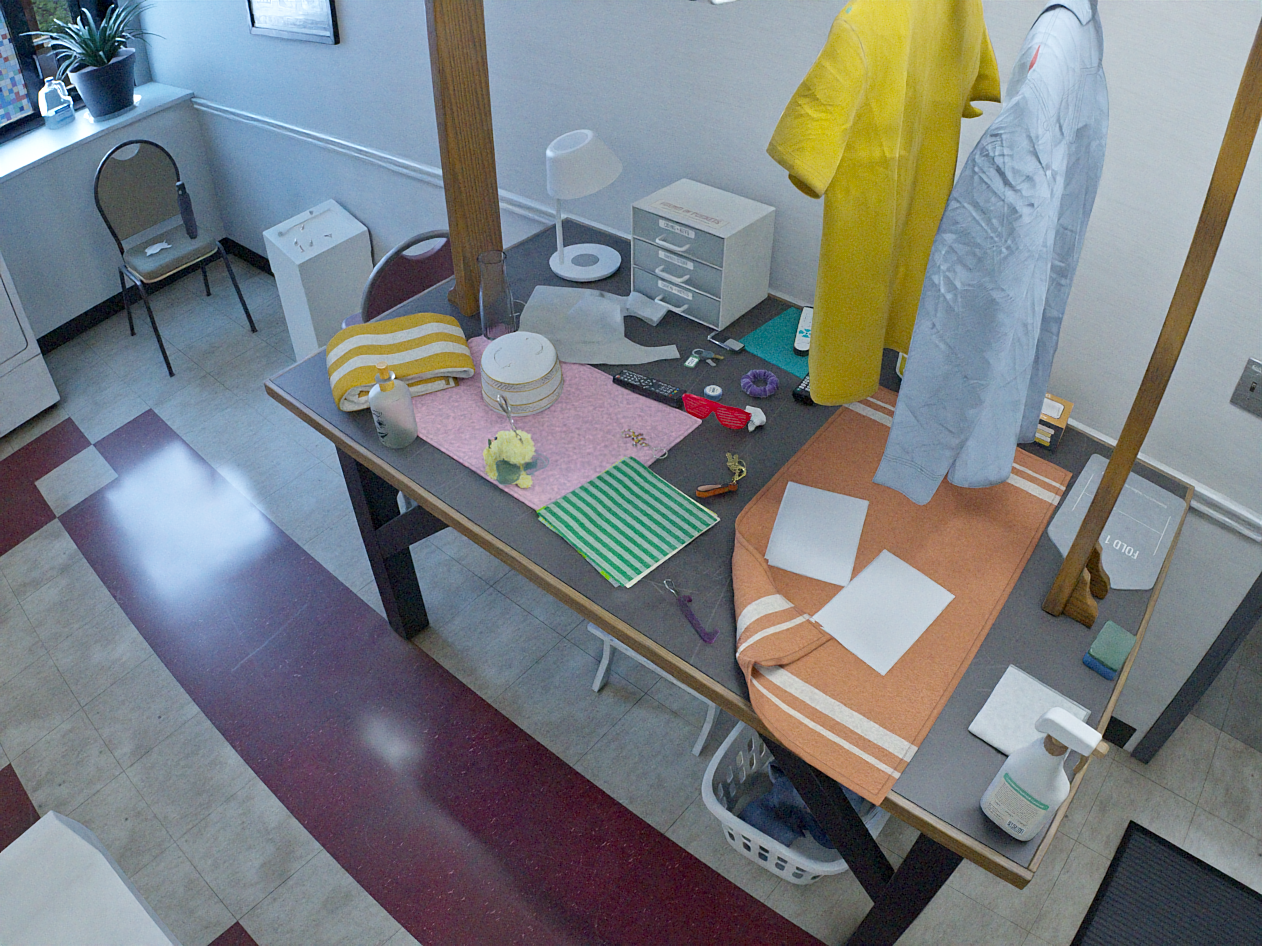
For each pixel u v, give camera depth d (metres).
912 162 1.244
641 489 1.653
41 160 3.279
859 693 1.309
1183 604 1.826
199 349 3.700
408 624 2.483
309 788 2.146
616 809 2.124
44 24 6.513
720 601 1.457
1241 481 1.578
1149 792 2.055
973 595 1.447
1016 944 1.784
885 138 1.088
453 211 1.924
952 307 1.034
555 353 1.849
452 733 2.289
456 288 2.082
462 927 1.880
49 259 3.550
